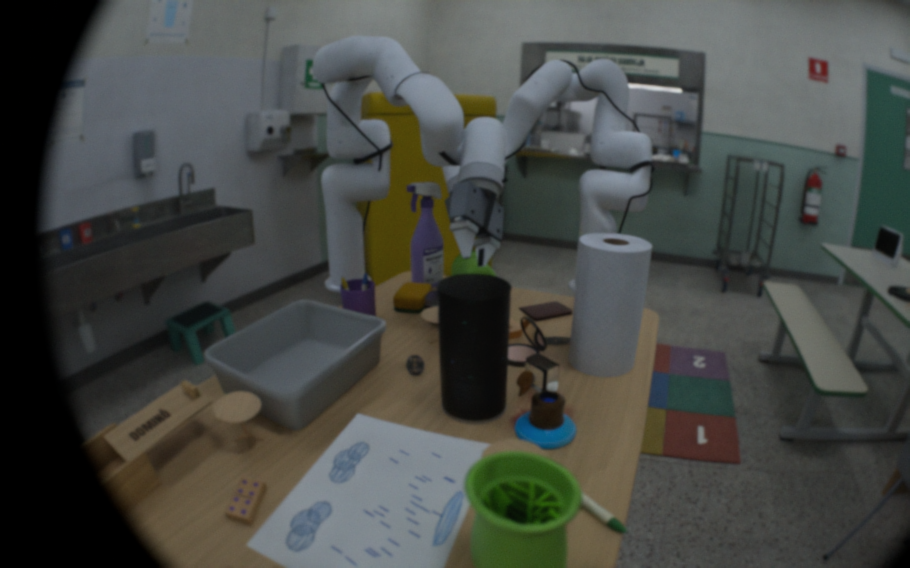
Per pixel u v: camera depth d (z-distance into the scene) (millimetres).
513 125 1084
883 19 2668
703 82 3459
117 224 1348
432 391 679
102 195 1345
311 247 3026
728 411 1706
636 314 734
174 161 1782
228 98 2069
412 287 1020
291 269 2841
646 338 901
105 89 1234
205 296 2102
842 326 2536
